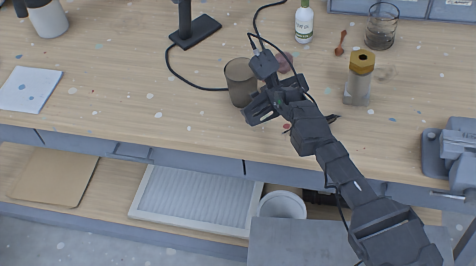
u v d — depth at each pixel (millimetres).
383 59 1233
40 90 1255
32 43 1388
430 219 1721
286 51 1218
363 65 1037
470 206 913
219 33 1349
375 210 682
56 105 1223
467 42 1248
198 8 1429
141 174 1945
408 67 1209
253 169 1207
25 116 1208
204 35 1331
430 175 996
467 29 1279
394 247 642
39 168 1990
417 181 1024
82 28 1413
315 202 1792
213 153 1125
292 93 893
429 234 1120
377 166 1032
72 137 1292
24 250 1972
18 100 1238
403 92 1158
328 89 1183
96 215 1841
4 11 1498
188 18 1282
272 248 1129
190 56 1299
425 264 631
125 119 1174
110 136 1172
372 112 1127
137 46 1342
